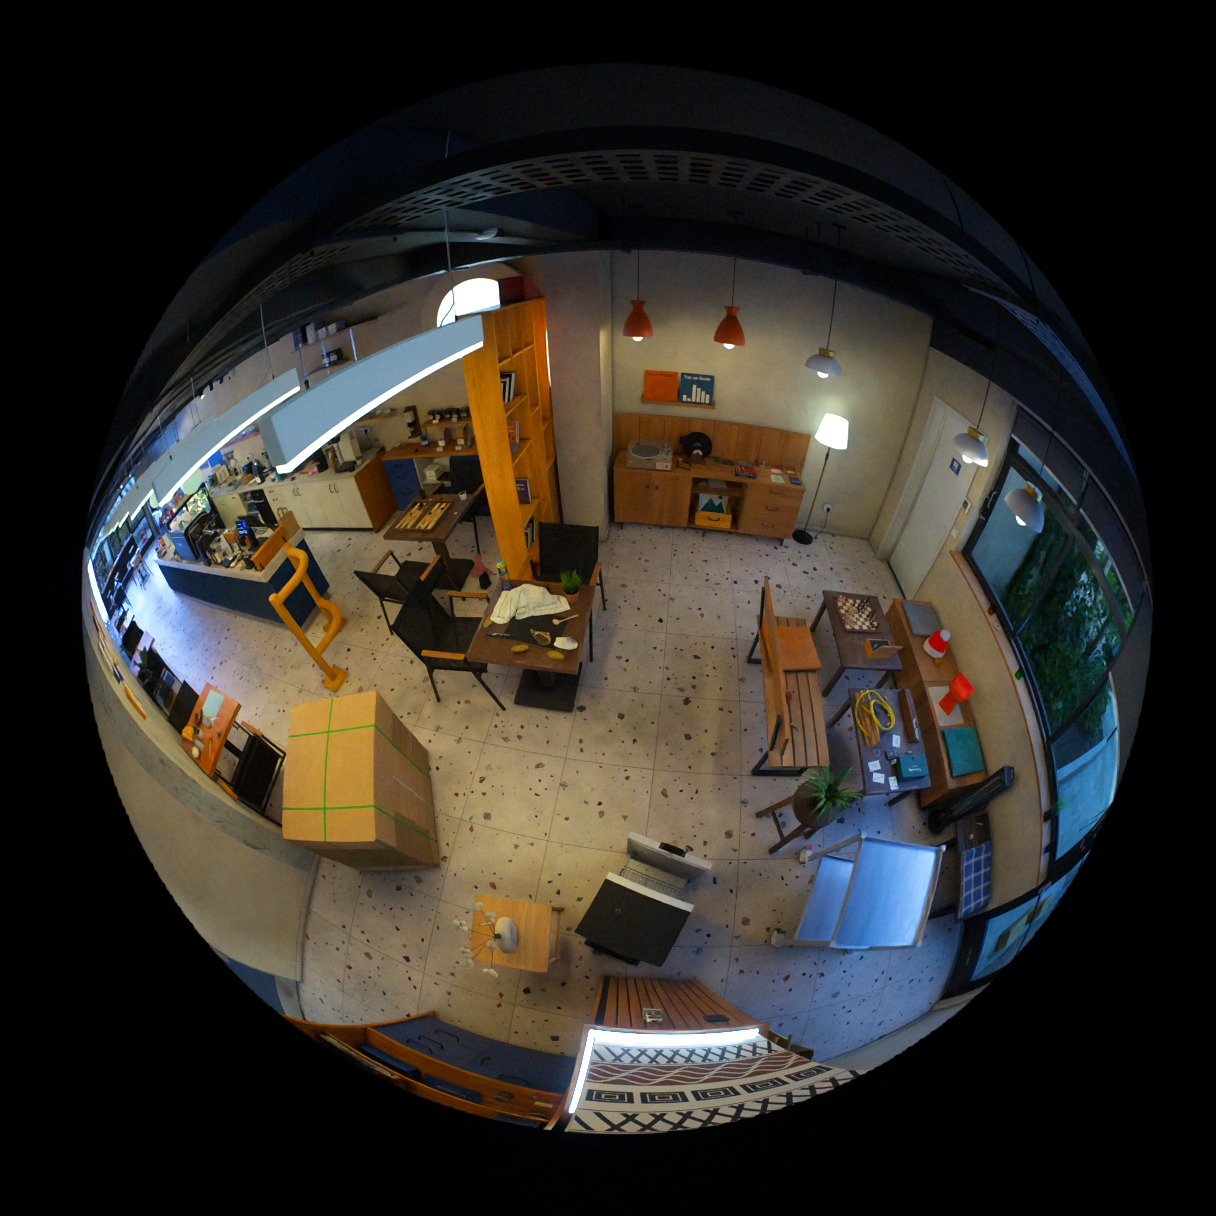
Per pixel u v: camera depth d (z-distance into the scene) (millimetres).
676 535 4312
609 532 4350
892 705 2285
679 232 2386
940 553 2830
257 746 1700
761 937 1680
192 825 789
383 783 1717
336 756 1683
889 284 2197
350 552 4236
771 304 2745
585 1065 522
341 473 3876
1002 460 1913
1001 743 1704
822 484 3978
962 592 2480
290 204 150
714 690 2978
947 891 1544
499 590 2680
